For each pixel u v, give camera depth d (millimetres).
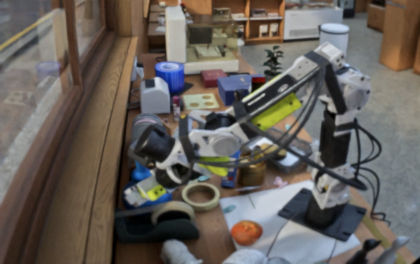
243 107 494
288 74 518
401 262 314
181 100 1203
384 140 2055
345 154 489
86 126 718
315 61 470
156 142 474
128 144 914
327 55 489
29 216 318
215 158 494
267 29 5142
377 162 1785
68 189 464
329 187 502
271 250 470
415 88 2923
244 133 460
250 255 392
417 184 1383
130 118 1090
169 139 492
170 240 475
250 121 453
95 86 977
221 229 553
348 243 440
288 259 433
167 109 1133
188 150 457
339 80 458
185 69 1527
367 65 3878
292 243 483
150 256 455
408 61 3538
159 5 4512
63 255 290
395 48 3580
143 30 3145
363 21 6725
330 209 505
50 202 406
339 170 492
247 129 458
